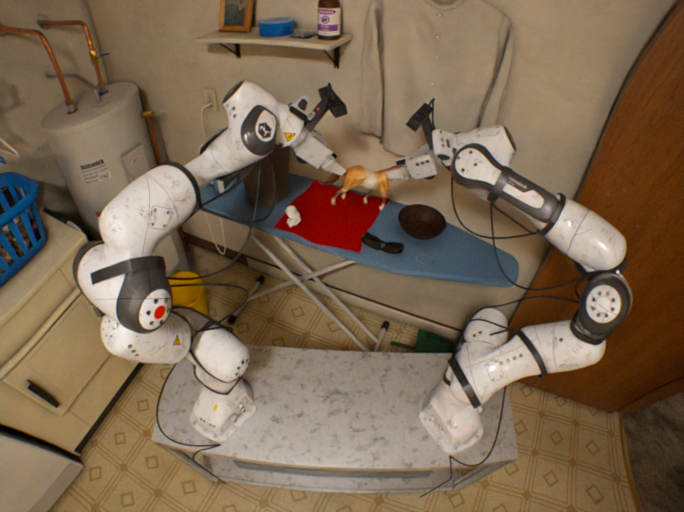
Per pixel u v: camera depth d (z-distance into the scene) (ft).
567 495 4.415
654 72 2.370
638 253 3.385
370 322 6.912
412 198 5.040
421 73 3.653
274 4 3.884
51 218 4.353
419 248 4.295
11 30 3.847
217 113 5.439
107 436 5.070
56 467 4.102
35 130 4.865
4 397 3.379
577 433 5.094
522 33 3.019
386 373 3.769
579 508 4.284
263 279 7.505
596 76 2.925
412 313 6.659
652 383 4.374
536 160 3.876
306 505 4.588
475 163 2.376
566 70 3.043
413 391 3.616
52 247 3.947
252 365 3.817
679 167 2.675
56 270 3.767
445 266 4.101
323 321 6.924
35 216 3.638
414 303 6.455
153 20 4.623
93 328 4.488
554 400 5.594
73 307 4.073
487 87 3.428
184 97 5.473
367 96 4.125
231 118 2.380
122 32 4.981
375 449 3.193
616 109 2.684
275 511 4.501
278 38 3.659
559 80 3.149
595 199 3.340
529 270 4.928
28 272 3.638
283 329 6.789
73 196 5.179
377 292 6.677
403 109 4.071
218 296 7.290
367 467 3.067
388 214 4.712
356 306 7.169
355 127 4.674
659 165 2.751
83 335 4.321
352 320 6.943
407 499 4.629
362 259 4.182
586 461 4.742
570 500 4.363
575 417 5.307
